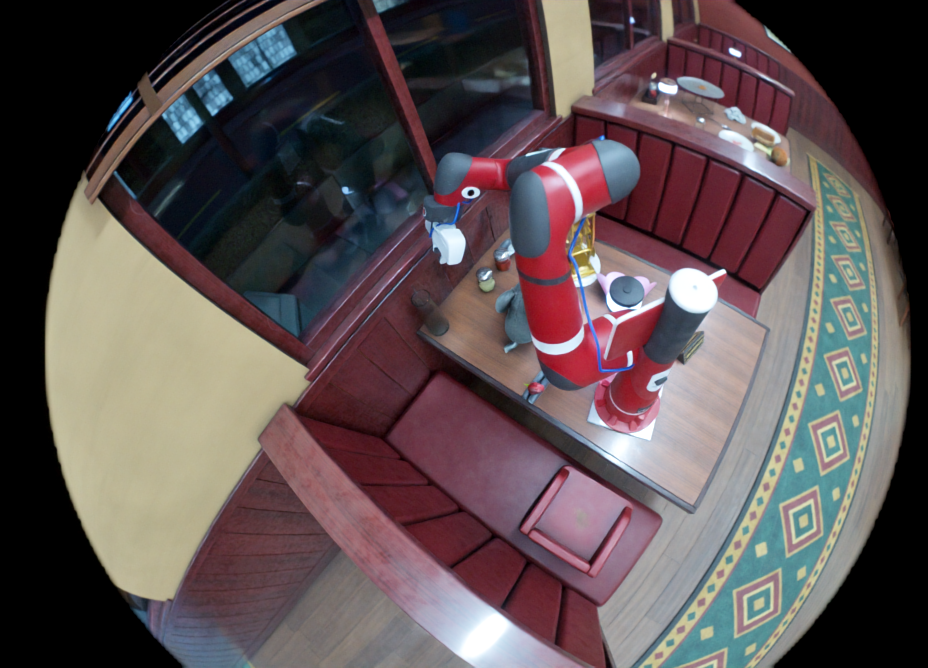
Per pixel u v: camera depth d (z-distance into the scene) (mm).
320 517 750
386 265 1037
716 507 1382
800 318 1644
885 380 1201
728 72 1576
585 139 1409
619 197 482
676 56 1790
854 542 850
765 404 1519
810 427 1367
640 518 1099
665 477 893
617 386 869
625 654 1161
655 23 1524
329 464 807
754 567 1165
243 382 778
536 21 869
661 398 995
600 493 1097
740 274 1362
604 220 1713
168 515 677
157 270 473
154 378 551
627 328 549
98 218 297
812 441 1331
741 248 1260
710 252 1426
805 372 1502
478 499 1263
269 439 876
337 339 981
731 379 959
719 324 1046
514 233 501
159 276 483
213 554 882
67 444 308
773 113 1552
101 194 286
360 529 720
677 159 1178
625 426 967
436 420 1439
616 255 1255
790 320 1661
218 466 804
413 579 649
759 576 1128
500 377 1145
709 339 1033
